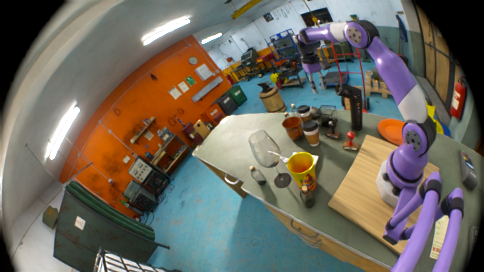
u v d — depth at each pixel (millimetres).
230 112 4009
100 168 2482
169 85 3050
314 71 352
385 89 1186
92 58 683
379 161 306
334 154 449
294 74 2606
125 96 2412
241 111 3783
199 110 3857
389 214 217
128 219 1688
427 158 100
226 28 3166
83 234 997
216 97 4037
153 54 2304
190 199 2506
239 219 1663
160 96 3018
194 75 3355
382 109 1239
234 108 4046
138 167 2875
